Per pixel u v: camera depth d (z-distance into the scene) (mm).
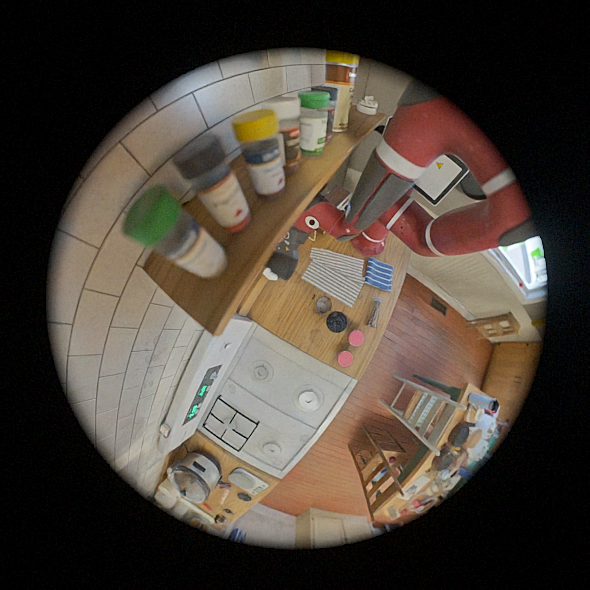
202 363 409
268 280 703
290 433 577
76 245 69
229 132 169
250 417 611
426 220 313
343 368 611
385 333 1492
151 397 290
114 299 147
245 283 163
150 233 68
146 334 234
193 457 452
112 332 155
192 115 101
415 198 822
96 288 113
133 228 58
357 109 264
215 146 75
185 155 71
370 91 340
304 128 149
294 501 1054
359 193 246
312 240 735
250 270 163
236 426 600
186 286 164
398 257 699
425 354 1407
